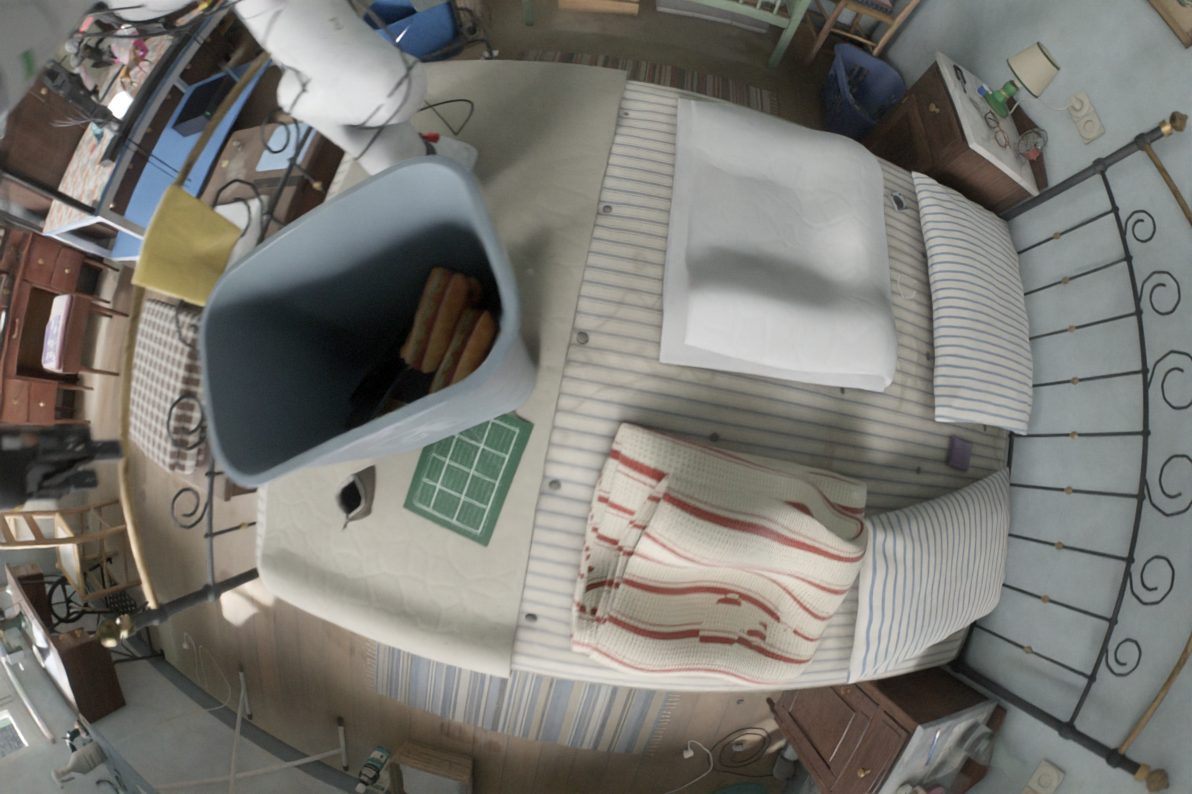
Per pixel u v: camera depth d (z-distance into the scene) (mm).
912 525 592
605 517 649
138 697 767
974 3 581
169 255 397
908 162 902
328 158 836
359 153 494
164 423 589
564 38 1421
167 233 381
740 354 673
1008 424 621
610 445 691
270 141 773
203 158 1134
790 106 1394
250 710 1118
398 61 351
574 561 672
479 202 328
